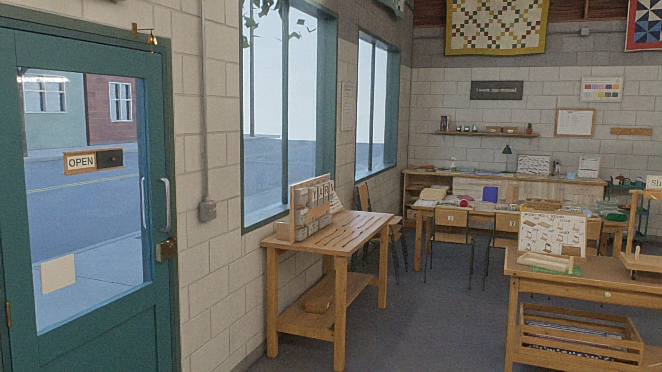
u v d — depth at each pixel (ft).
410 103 25.942
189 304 8.904
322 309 11.869
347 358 11.718
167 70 7.907
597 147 23.206
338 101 15.584
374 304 15.011
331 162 15.655
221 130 9.483
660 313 14.721
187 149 8.536
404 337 12.859
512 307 10.605
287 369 11.175
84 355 6.781
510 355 10.761
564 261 10.784
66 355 6.498
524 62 23.785
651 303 9.689
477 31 24.024
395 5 20.024
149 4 7.423
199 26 8.612
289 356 11.763
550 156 23.962
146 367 7.998
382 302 14.689
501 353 12.098
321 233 12.067
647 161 22.588
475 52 24.192
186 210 8.631
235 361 10.617
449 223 16.593
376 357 11.791
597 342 10.173
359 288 13.675
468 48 24.284
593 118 23.028
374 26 18.782
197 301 9.132
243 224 10.526
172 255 8.172
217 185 9.490
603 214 16.687
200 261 9.135
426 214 17.846
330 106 15.409
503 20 23.527
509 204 18.137
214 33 9.045
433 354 11.987
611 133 22.869
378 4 19.093
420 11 25.583
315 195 11.819
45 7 5.812
